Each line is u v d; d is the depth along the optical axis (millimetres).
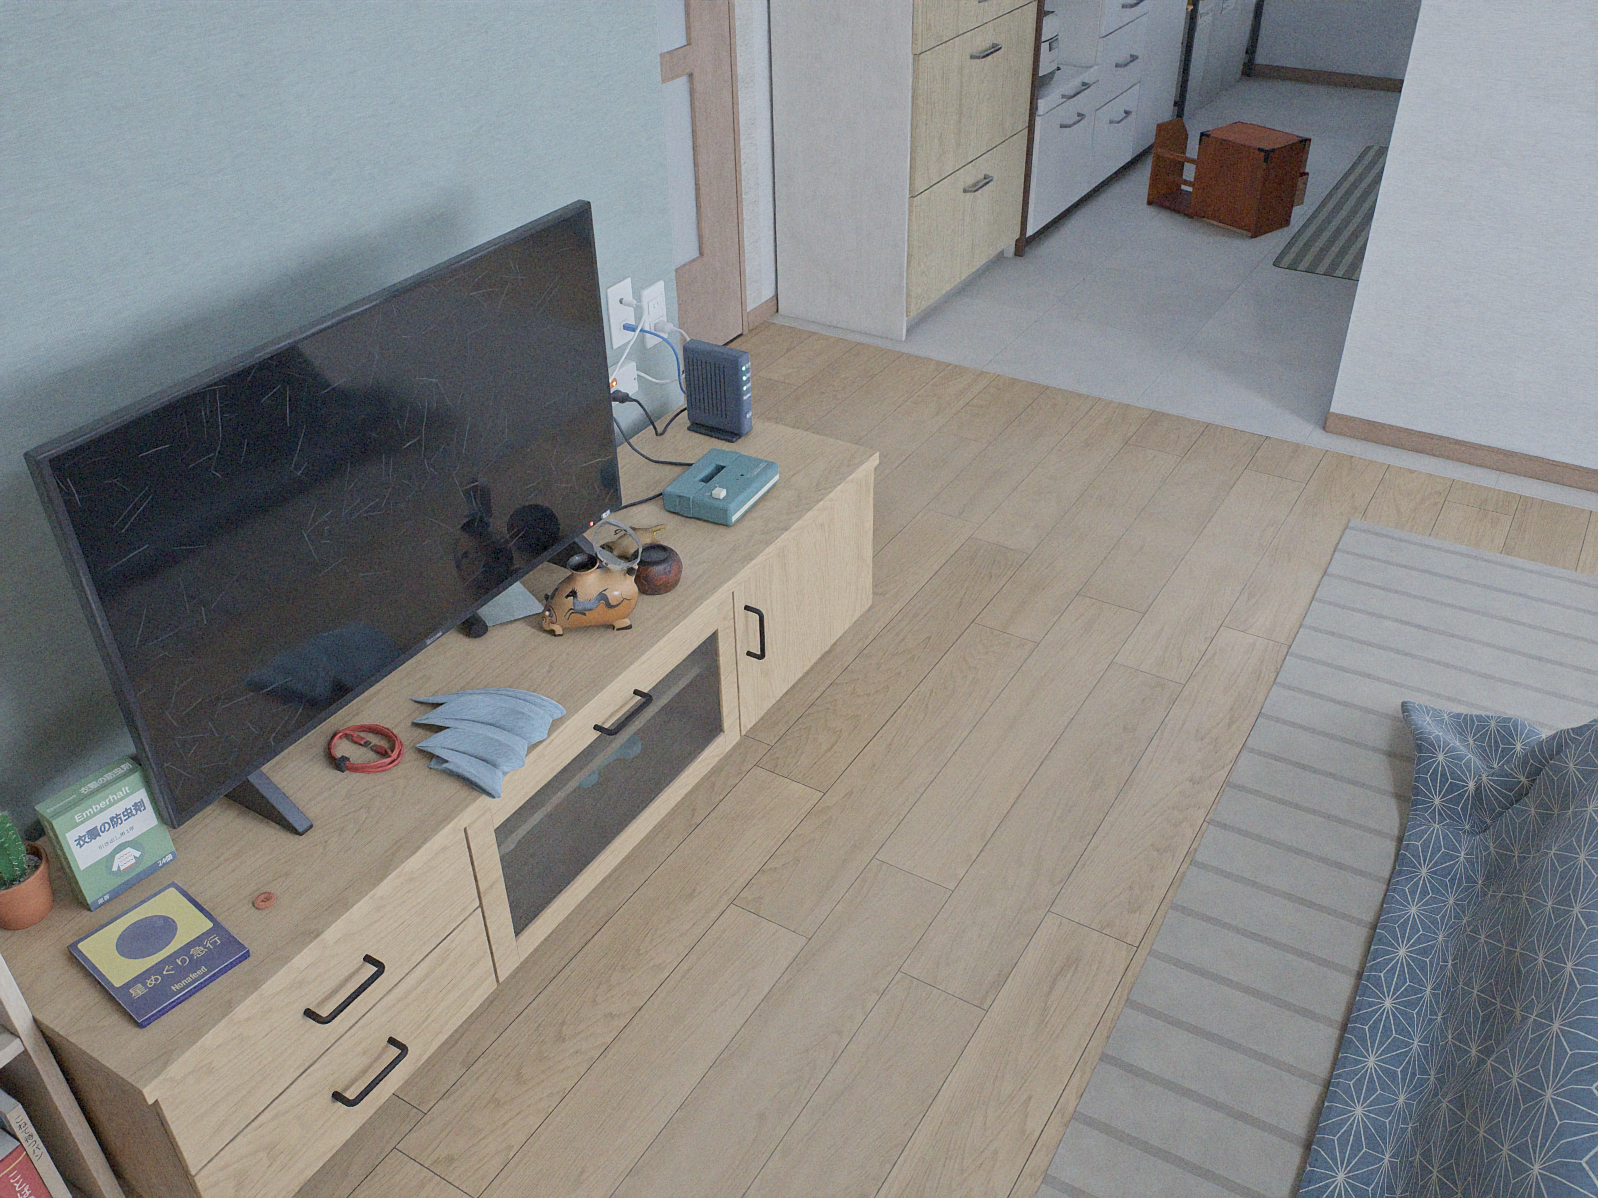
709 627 2214
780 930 2181
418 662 2054
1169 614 2872
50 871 1711
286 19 1790
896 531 3166
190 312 1792
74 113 1587
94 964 1569
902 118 3682
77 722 1823
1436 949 2050
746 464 2444
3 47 1499
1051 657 2758
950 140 3883
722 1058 1984
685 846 2339
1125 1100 1909
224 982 1560
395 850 1729
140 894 1675
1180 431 3542
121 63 1618
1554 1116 1488
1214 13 5782
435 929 1812
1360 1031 1953
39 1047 1549
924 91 3662
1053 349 3974
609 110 2390
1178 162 4980
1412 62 3009
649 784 2305
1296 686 2660
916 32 3543
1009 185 4339
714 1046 2001
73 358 1671
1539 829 2073
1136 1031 2003
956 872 2277
